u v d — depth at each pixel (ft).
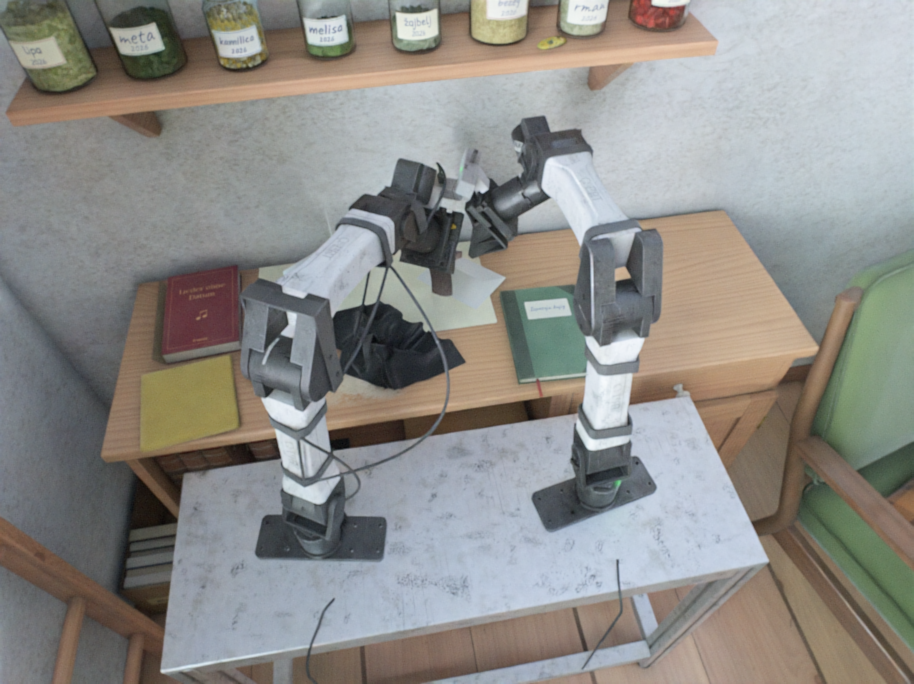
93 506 4.662
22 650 3.607
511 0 2.729
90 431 4.780
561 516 3.168
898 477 4.450
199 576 3.027
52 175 3.452
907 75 3.909
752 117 3.967
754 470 6.033
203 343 3.635
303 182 3.779
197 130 3.401
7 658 3.467
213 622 2.888
